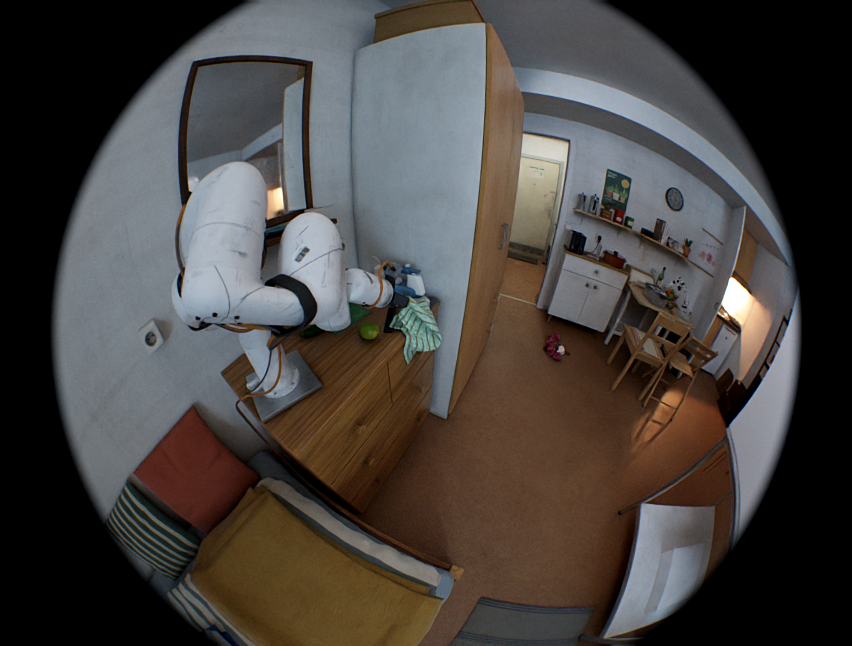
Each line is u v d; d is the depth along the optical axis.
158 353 0.347
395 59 0.442
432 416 1.460
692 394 1.384
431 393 1.307
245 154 0.402
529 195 3.750
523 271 3.634
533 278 3.420
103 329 0.148
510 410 1.497
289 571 0.310
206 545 0.256
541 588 0.546
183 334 0.425
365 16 0.291
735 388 0.876
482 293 1.114
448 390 1.270
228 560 0.250
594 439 1.246
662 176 1.099
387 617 0.248
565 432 1.323
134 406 0.253
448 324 1.025
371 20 0.330
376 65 0.475
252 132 0.377
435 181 0.707
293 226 0.231
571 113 1.165
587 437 1.268
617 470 1.019
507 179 0.956
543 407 1.506
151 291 0.298
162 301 0.339
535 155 3.234
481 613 0.482
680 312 1.313
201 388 0.506
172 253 0.333
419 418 1.195
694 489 0.609
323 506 0.568
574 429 1.334
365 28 0.359
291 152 0.536
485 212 0.738
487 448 1.272
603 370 1.792
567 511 0.888
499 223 1.038
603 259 1.833
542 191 3.582
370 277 0.480
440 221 0.786
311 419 0.487
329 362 0.644
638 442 1.146
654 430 1.189
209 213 0.127
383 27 0.335
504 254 1.514
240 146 0.372
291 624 0.159
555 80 0.854
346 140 0.715
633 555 0.414
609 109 0.790
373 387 0.661
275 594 0.231
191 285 0.121
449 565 0.541
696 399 1.314
